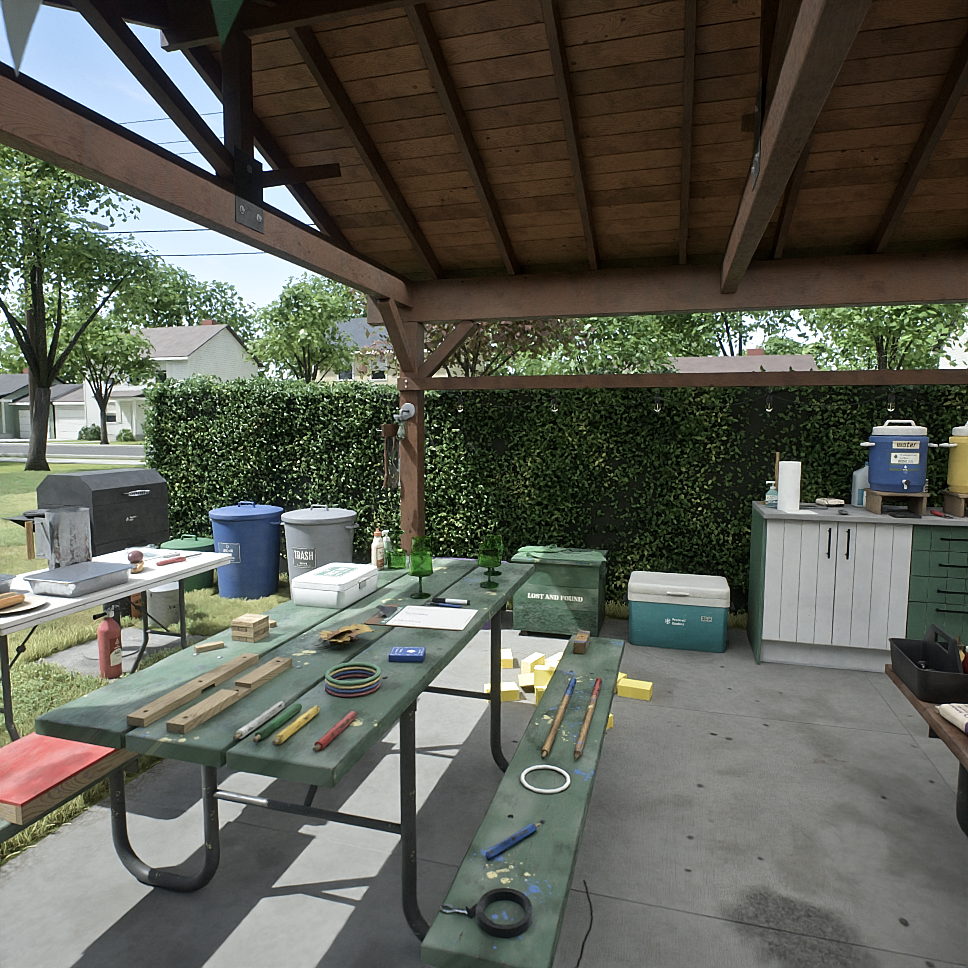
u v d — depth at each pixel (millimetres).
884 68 2850
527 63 3020
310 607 2265
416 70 3122
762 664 3800
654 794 2470
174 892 1944
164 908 1879
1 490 12846
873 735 2934
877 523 3561
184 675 1654
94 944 1745
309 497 5524
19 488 13236
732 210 3814
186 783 2535
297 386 5582
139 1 2701
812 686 3482
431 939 1203
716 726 3025
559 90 2991
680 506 4717
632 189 3736
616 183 3704
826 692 3404
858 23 1307
